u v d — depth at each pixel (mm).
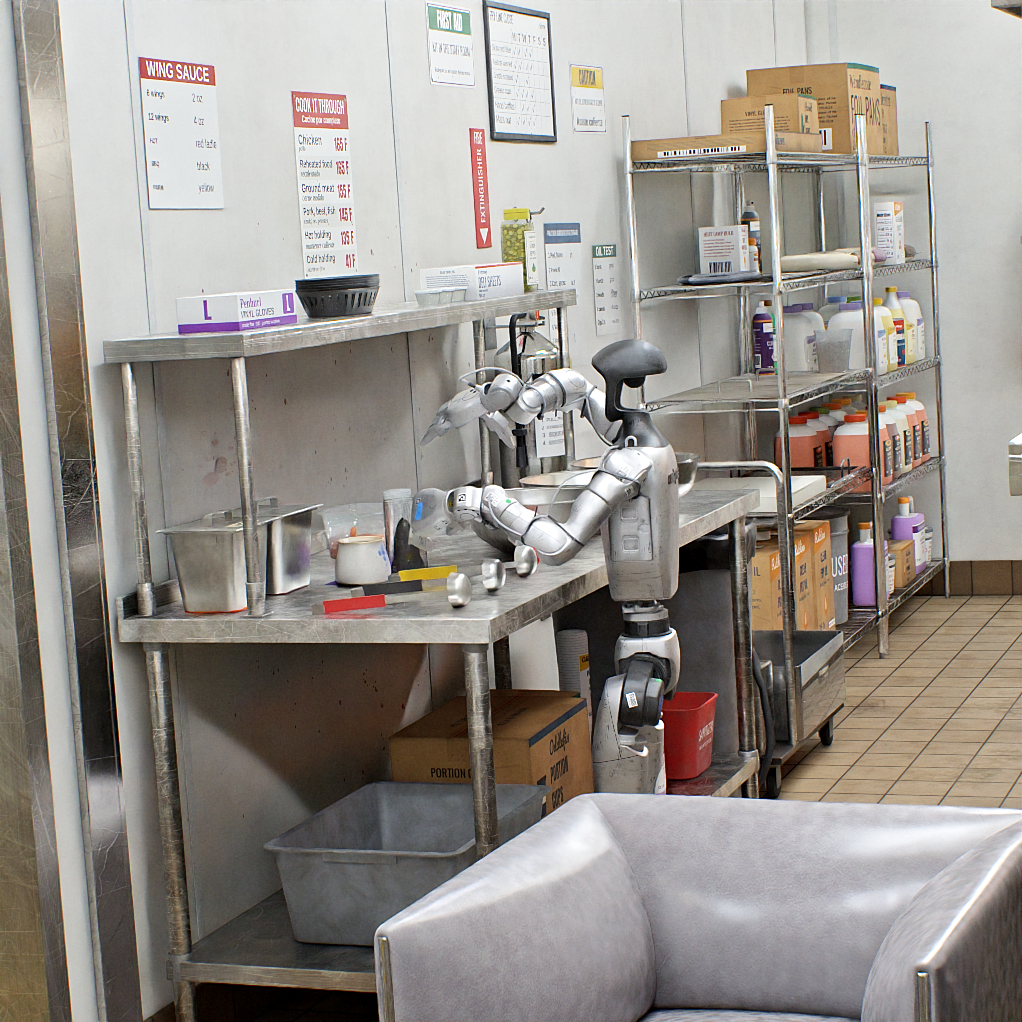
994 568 9357
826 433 8525
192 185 4618
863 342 8220
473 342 5993
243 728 4788
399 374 5553
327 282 4726
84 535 2823
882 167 9250
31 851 2713
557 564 4310
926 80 9211
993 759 6625
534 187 6429
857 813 3266
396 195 5554
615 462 4329
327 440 5180
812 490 7408
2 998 2754
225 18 4764
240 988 4731
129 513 4378
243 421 4183
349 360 5294
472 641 4052
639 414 4454
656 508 4395
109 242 4326
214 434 4693
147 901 4416
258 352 4192
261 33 4913
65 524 2784
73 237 2810
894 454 8618
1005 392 9264
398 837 4849
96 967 2848
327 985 4264
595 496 4304
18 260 2723
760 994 3209
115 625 4324
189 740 4572
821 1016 3175
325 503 5165
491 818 4119
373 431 5409
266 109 4929
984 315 9253
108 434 4312
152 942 4430
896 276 9352
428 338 5720
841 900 3176
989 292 9234
